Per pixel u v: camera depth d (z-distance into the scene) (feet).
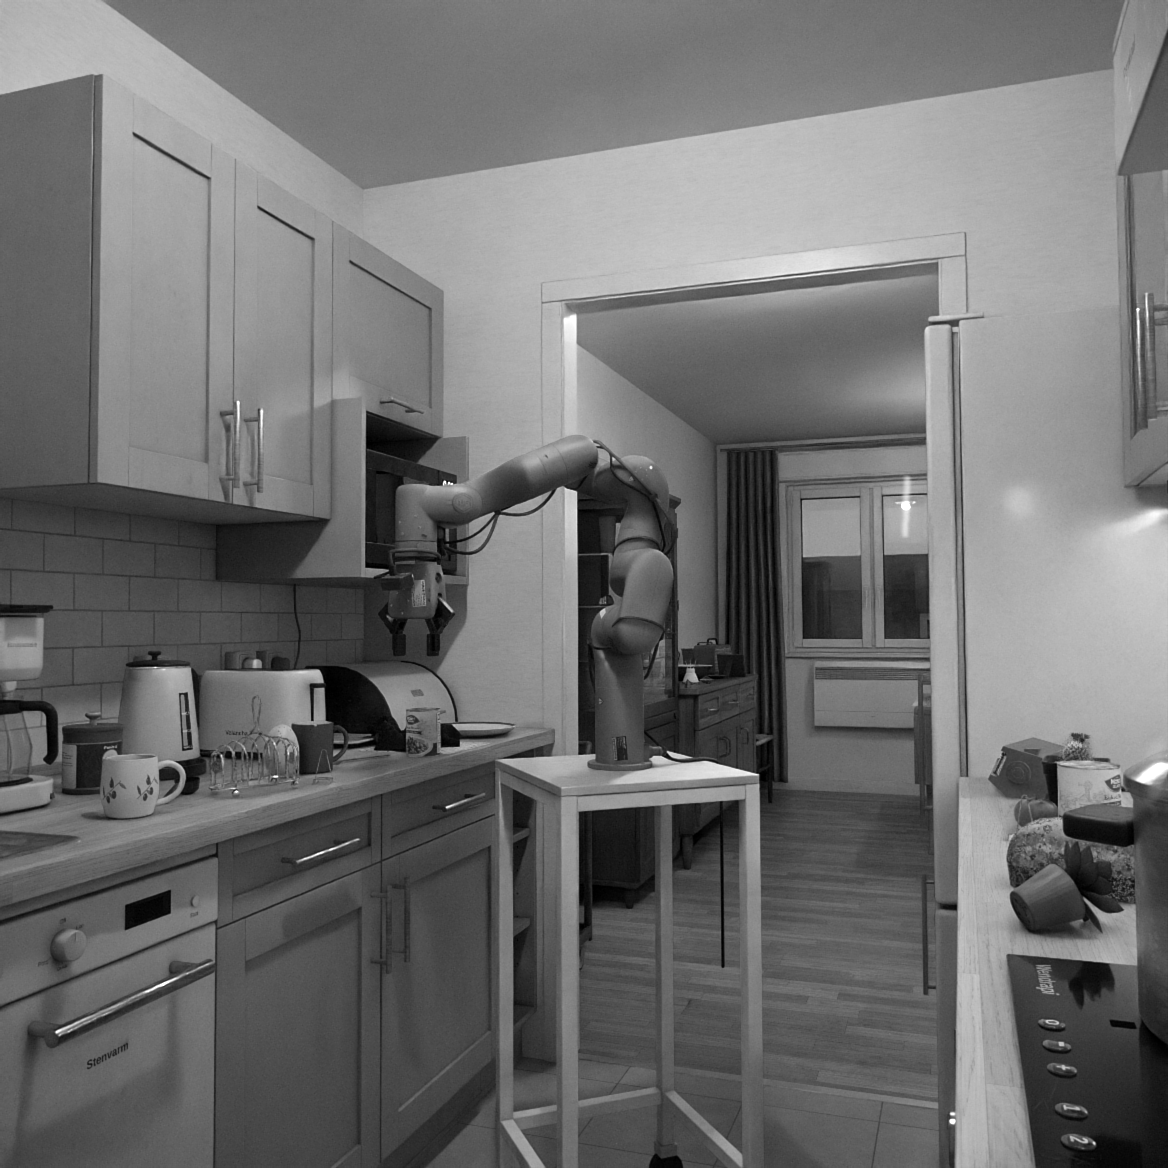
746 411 21.747
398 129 9.270
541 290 9.832
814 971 11.950
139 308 6.158
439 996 7.754
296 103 8.798
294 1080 6.070
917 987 11.410
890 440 23.920
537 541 9.784
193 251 6.604
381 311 8.757
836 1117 8.427
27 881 4.179
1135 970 2.831
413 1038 7.379
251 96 8.678
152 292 6.260
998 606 6.523
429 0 7.354
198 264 6.646
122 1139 4.770
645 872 14.721
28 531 6.646
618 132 9.347
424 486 6.259
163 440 6.324
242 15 7.524
